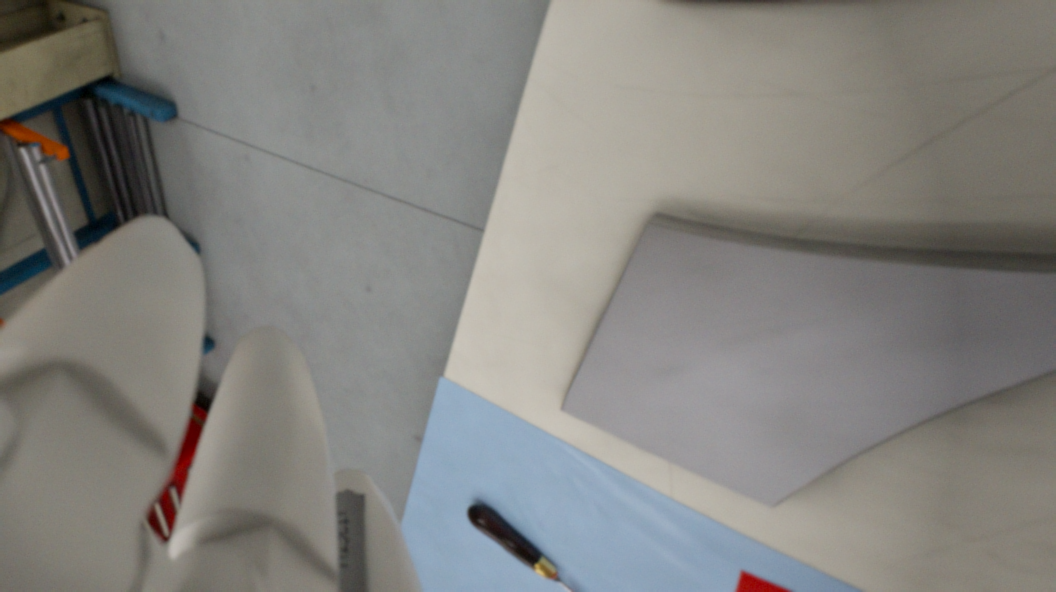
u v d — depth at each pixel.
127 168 2.357
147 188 2.348
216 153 2.068
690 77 0.339
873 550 0.438
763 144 0.337
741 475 0.438
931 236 0.331
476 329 0.552
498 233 0.477
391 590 0.055
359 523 0.062
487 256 0.497
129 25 2.012
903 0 0.300
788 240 0.350
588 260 0.436
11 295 2.804
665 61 0.342
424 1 1.257
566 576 0.667
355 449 2.567
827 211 0.340
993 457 0.376
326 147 1.685
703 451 0.445
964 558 0.416
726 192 0.357
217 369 3.148
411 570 0.061
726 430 0.424
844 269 0.338
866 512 0.424
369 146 1.575
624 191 0.392
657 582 0.575
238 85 1.799
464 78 1.290
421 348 1.884
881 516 0.421
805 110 0.324
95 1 2.072
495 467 0.646
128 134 2.262
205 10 1.722
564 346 0.494
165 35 1.910
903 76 0.309
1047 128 0.305
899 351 0.349
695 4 0.325
